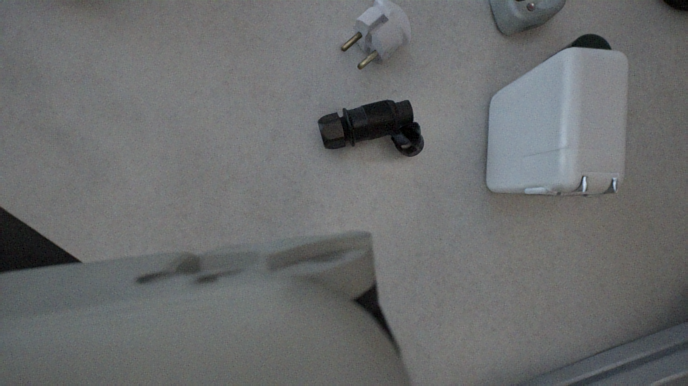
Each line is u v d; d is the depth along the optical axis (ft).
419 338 0.763
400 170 0.775
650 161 0.812
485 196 0.785
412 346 0.761
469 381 0.766
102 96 0.741
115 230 0.732
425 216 0.774
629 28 0.822
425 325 0.765
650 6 0.827
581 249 0.794
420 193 0.776
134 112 0.744
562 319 0.785
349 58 0.778
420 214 0.774
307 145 0.764
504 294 0.779
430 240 0.773
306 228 0.757
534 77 0.605
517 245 0.785
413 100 0.783
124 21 0.750
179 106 0.750
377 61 0.750
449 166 0.782
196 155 0.748
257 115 0.760
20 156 0.726
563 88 0.527
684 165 0.817
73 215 0.728
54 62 0.738
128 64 0.747
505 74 0.799
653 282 0.801
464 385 0.765
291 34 0.772
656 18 0.827
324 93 0.771
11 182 0.723
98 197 0.733
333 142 0.692
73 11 0.745
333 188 0.764
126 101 0.744
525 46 0.805
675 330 0.778
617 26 0.820
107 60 0.745
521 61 0.803
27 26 0.738
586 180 0.502
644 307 0.797
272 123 0.761
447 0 0.797
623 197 0.805
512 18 0.742
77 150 0.734
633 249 0.801
